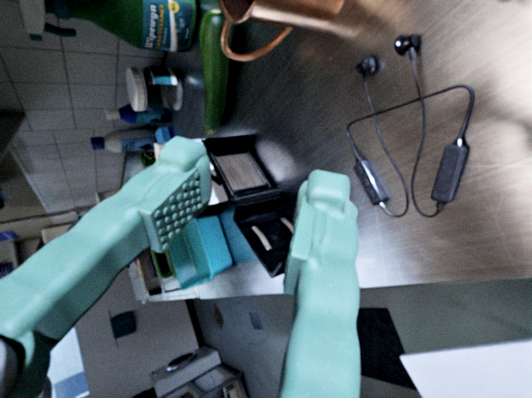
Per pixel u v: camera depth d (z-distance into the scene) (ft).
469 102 0.690
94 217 0.300
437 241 0.820
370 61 0.841
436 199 0.768
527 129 0.614
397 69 0.816
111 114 2.353
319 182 0.328
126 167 4.014
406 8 0.764
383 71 0.851
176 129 2.494
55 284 0.242
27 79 2.122
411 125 0.815
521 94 0.610
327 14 0.922
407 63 0.790
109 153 3.573
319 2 0.867
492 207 0.694
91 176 4.017
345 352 0.215
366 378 5.321
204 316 13.371
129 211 0.307
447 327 3.849
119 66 2.298
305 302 0.248
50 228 5.456
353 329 0.233
